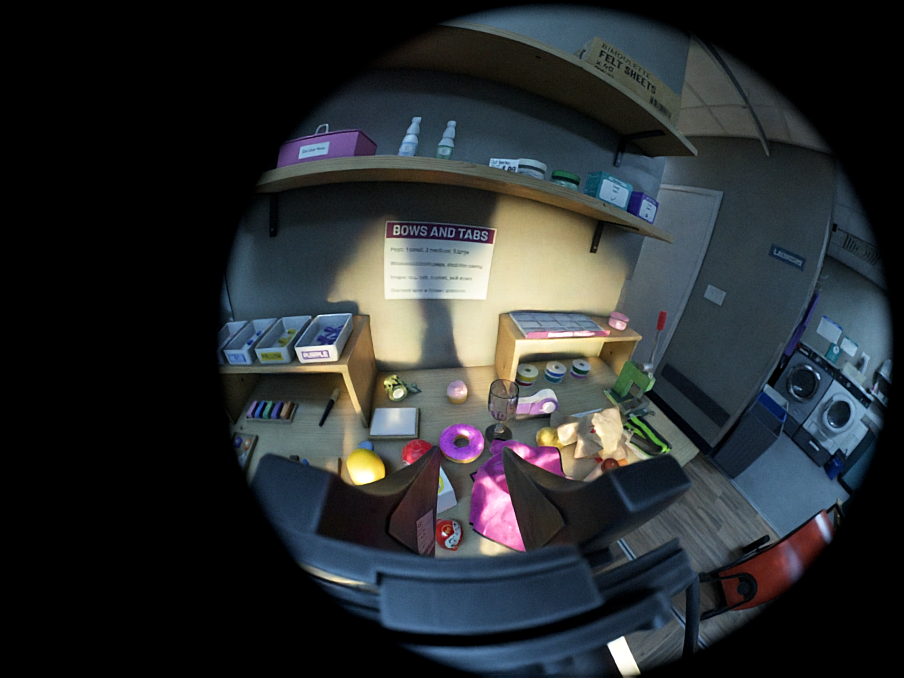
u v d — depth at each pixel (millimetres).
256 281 244
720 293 1506
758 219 1117
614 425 586
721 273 1483
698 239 1620
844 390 1271
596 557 56
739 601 321
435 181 394
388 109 252
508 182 350
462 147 402
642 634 422
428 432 483
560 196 407
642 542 914
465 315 658
